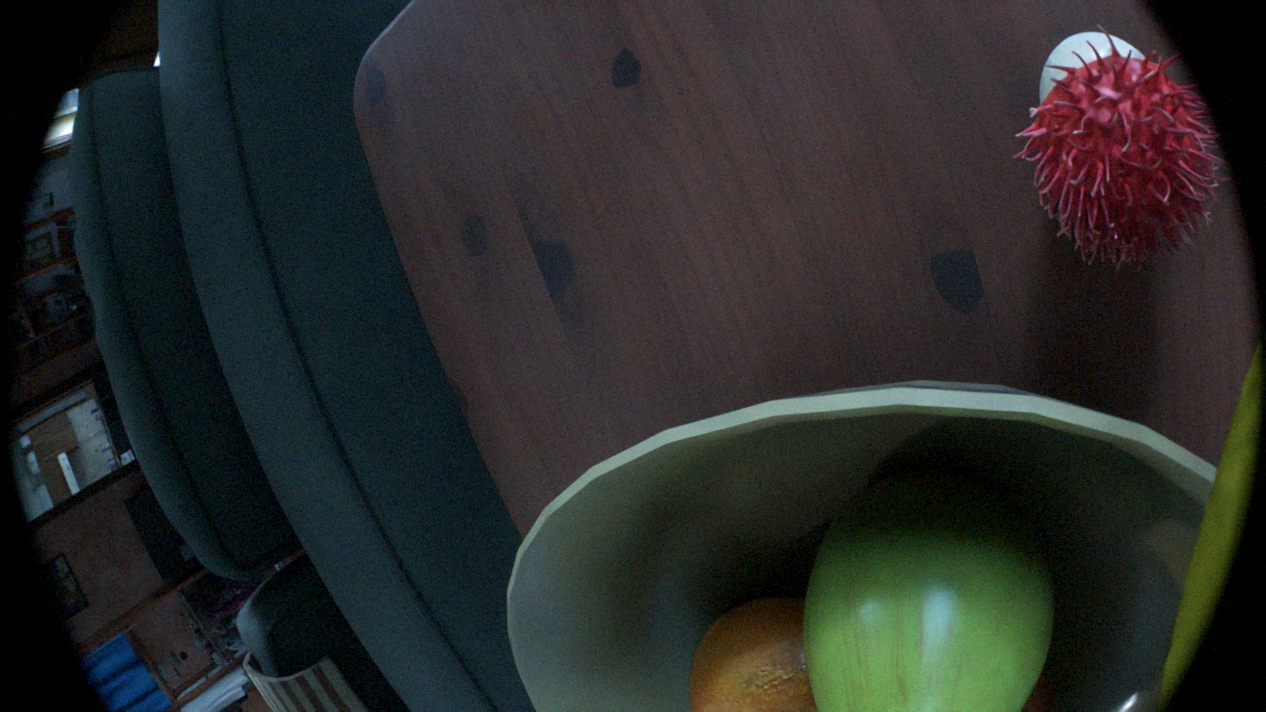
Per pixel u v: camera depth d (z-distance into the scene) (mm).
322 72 277
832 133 131
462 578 308
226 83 233
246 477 377
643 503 144
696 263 165
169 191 338
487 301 215
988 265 121
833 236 141
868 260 138
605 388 199
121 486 3149
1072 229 105
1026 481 117
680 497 156
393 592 292
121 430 2676
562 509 116
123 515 3104
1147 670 95
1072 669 123
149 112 315
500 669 315
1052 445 104
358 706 371
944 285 129
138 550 3147
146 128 312
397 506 290
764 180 145
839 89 125
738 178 149
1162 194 62
